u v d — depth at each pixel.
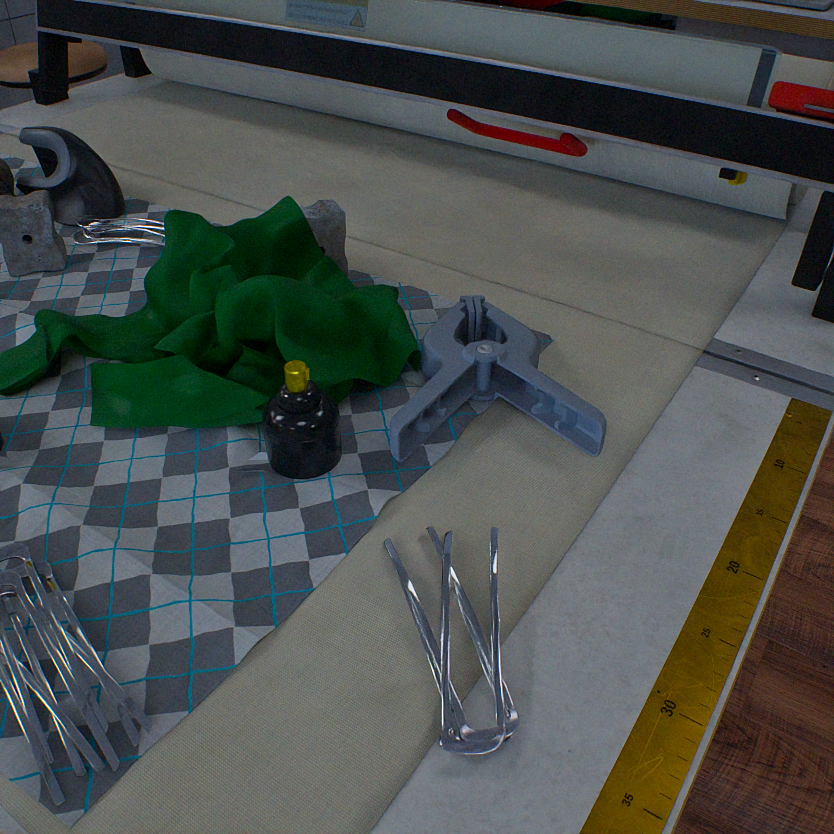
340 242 0.633
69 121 1.000
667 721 0.343
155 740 0.333
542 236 0.726
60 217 0.744
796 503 0.451
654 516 0.444
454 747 0.324
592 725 0.342
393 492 0.451
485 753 0.320
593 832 0.304
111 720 0.340
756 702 1.355
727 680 0.360
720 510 0.448
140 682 0.356
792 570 1.593
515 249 0.705
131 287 0.647
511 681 0.360
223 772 0.323
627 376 0.550
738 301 0.637
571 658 0.370
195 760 0.327
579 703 0.351
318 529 0.432
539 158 0.851
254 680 0.358
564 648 0.374
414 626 0.383
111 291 0.642
